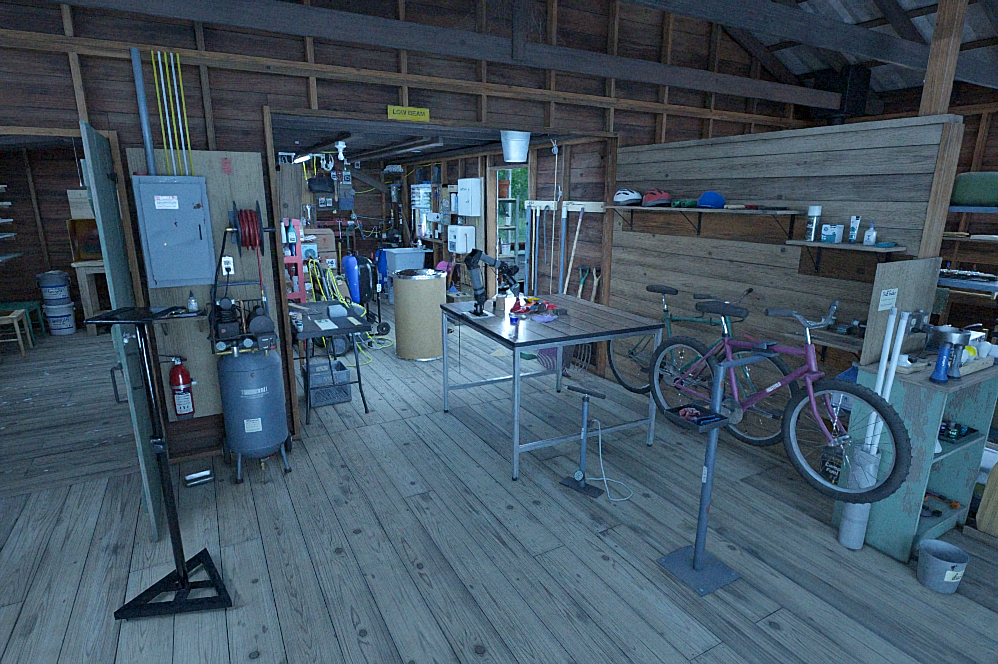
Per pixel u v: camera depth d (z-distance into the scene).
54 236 6.729
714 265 3.924
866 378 2.632
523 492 3.184
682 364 4.304
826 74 5.102
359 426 4.078
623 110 4.663
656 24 4.672
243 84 3.288
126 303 2.763
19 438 3.840
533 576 2.481
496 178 6.747
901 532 2.573
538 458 3.595
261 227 3.133
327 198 9.246
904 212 2.830
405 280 5.494
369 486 3.239
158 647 2.075
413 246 9.292
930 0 4.034
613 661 2.027
